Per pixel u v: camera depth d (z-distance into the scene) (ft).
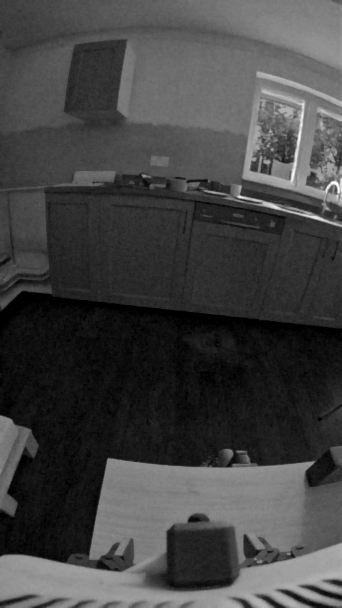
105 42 3.412
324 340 6.211
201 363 5.039
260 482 0.688
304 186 6.744
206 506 0.613
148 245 5.397
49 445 3.049
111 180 5.892
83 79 3.960
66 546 1.872
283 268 5.540
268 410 4.106
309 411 4.097
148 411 3.894
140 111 5.408
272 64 4.403
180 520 0.569
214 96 5.126
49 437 3.162
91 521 2.241
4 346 4.615
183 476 0.701
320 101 5.144
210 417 3.912
